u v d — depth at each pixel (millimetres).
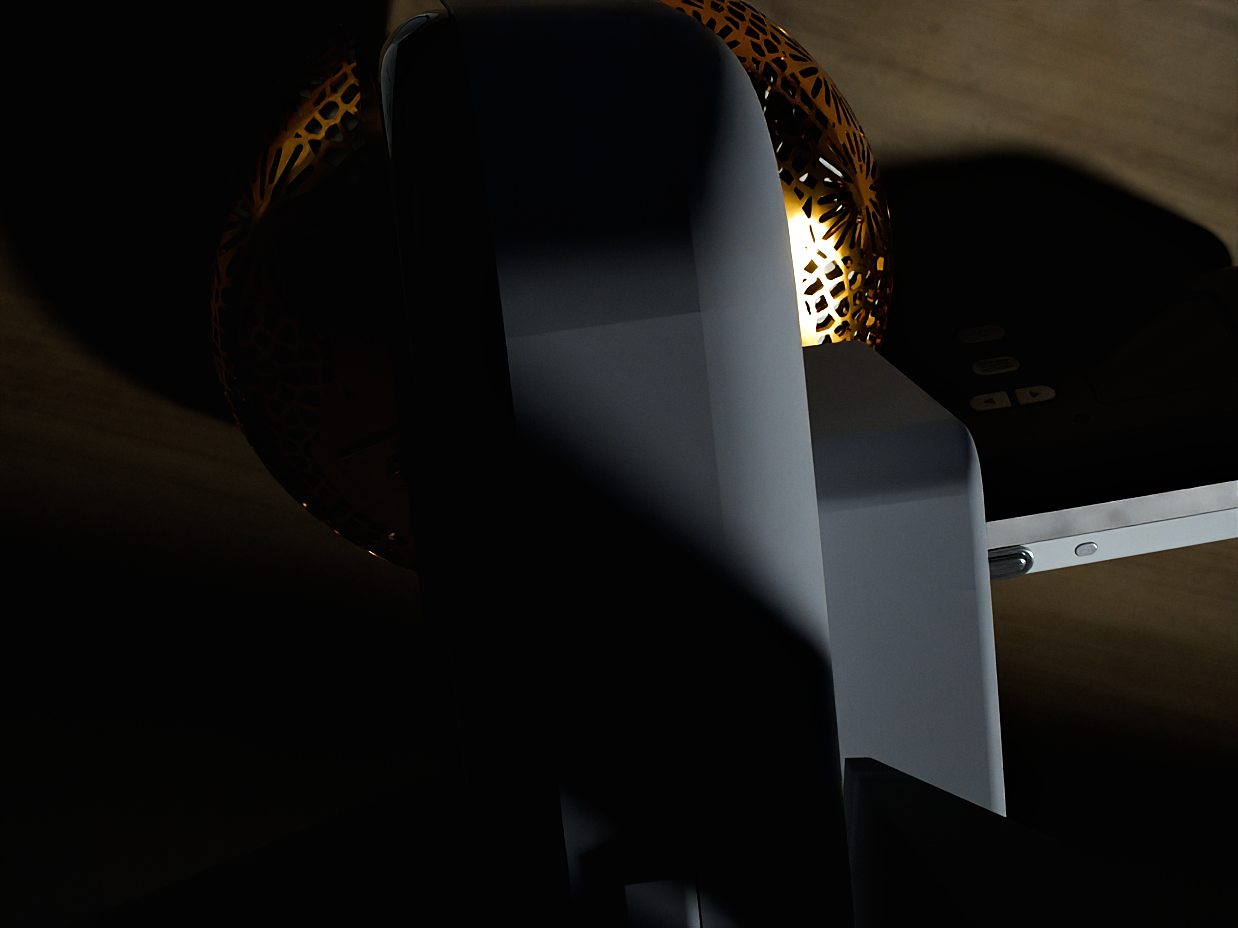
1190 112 491
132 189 472
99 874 493
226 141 470
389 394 443
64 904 483
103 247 478
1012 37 478
